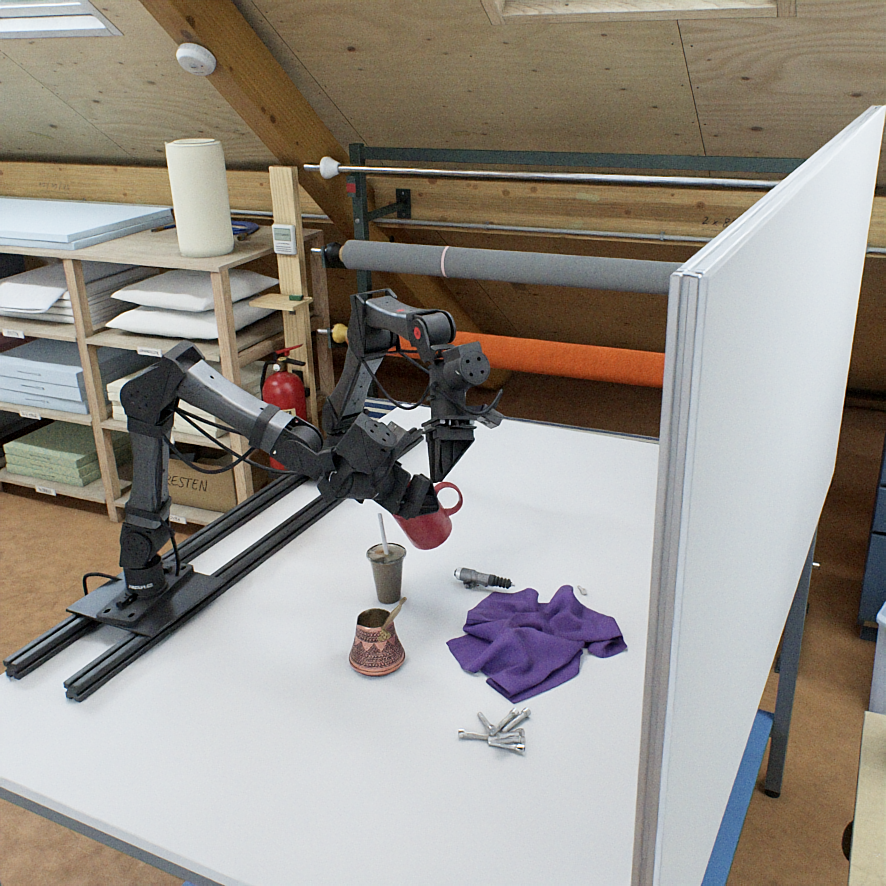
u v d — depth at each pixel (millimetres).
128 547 1600
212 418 3558
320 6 2784
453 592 1725
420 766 1320
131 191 4225
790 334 1080
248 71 2933
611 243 3901
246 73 2925
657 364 2859
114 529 3893
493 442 2342
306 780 1301
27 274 3984
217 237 3378
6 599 3427
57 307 3828
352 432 1454
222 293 3296
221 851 1192
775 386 1034
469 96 3070
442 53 2872
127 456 4259
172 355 1460
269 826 1228
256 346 3553
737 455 873
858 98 2625
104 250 3550
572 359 2958
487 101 3074
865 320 4065
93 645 1603
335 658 1552
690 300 656
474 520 1974
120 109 3744
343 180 3517
